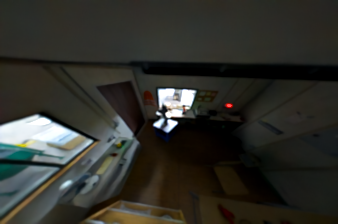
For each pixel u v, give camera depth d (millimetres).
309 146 1007
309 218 713
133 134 2006
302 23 74
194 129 2526
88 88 856
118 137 1441
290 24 76
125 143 1328
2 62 416
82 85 799
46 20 83
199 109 2074
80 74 771
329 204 840
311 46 130
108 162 1042
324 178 885
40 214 636
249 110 1882
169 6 60
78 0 58
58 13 72
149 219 787
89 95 859
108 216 796
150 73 462
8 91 453
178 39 120
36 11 70
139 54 242
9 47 209
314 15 64
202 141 2178
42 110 578
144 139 2179
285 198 1147
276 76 396
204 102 2076
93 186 814
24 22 89
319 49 143
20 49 229
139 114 2309
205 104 2127
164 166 1575
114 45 161
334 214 809
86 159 928
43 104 579
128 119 1781
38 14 74
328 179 862
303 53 172
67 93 697
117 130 1390
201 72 417
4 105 447
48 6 64
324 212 860
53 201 701
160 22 80
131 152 1376
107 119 1156
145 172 1472
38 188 632
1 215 502
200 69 404
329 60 235
